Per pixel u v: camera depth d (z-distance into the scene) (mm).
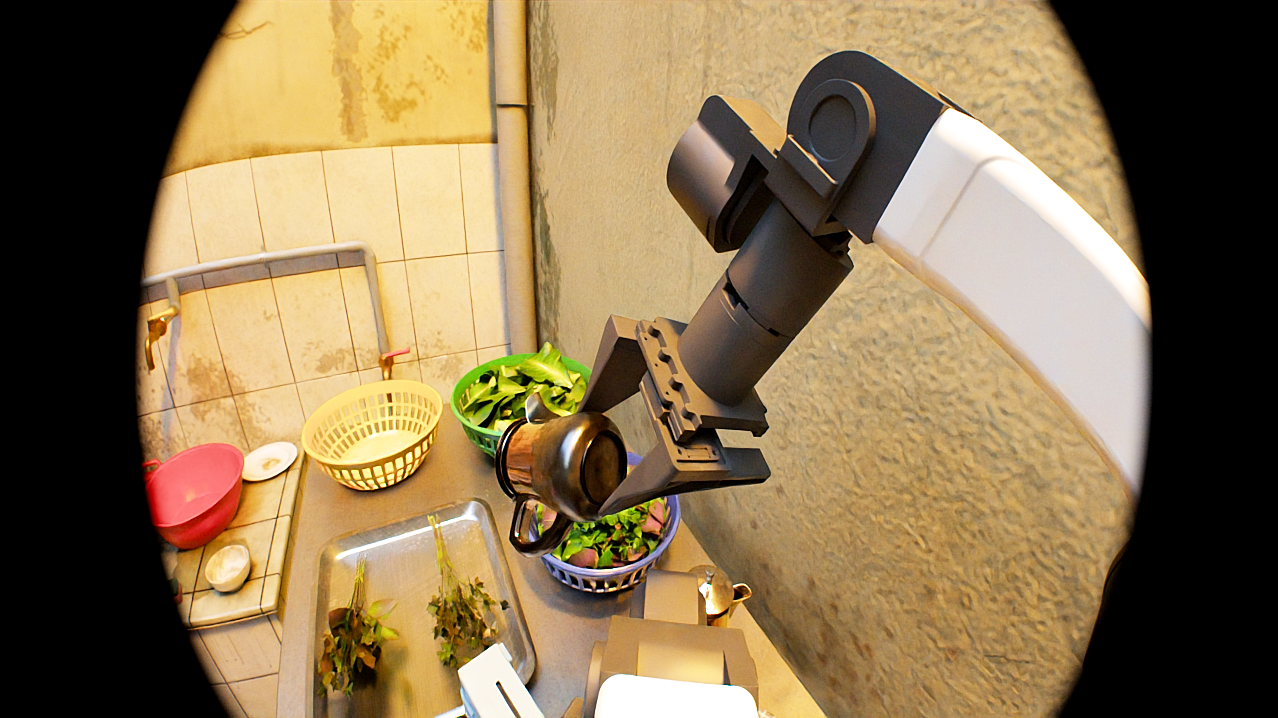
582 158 979
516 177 1309
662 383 275
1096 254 134
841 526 470
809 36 415
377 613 537
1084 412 146
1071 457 269
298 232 1214
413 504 737
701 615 303
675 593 288
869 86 178
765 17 460
